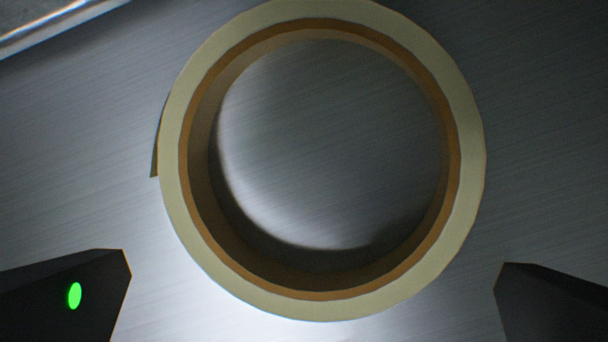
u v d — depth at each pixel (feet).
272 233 0.563
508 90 0.507
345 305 0.495
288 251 0.563
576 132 0.501
